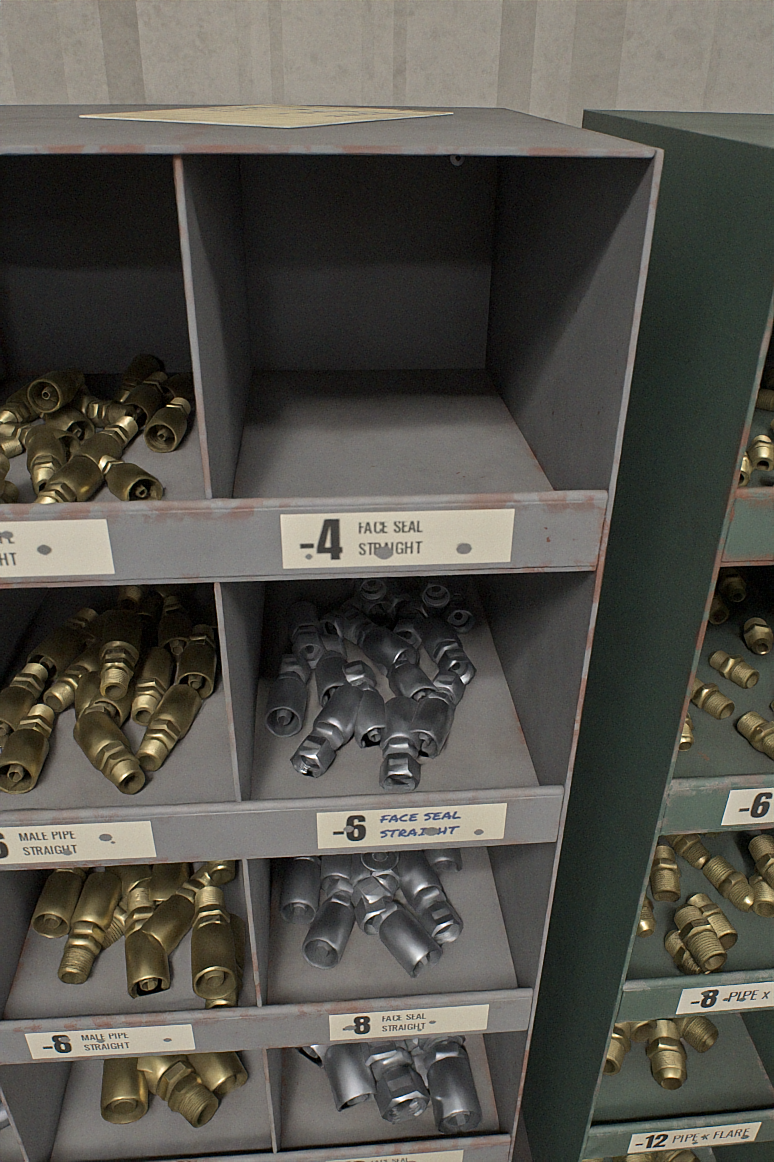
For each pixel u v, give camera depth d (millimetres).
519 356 550
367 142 325
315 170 586
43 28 553
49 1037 543
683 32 571
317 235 607
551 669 496
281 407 583
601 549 403
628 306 357
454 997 560
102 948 626
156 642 653
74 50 566
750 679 620
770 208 350
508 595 604
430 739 550
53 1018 542
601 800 594
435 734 542
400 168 590
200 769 538
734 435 388
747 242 370
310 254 613
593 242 398
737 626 682
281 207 596
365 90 574
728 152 384
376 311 636
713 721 584
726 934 625
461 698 601
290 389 614
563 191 442
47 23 554
